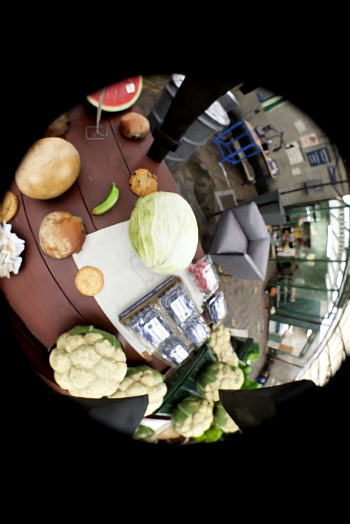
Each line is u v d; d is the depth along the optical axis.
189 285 0.396
